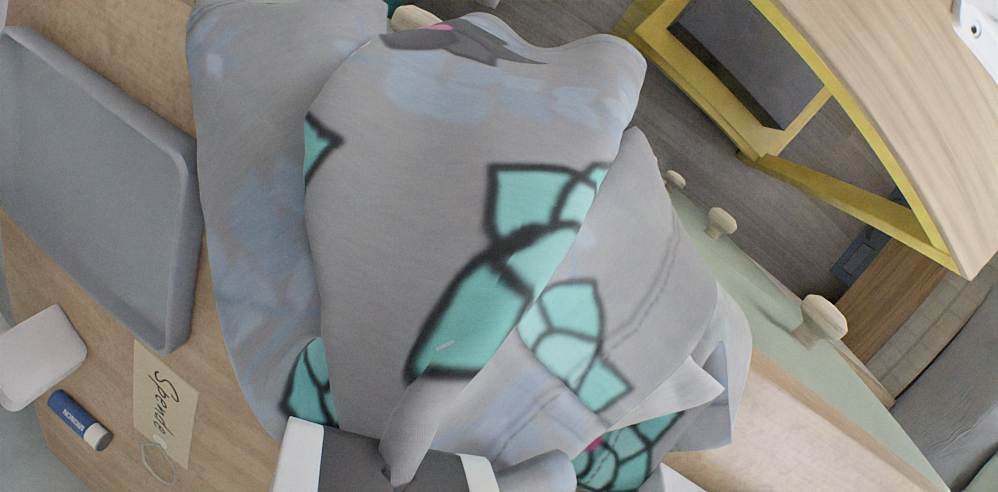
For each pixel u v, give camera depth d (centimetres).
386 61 9.5
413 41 10.9
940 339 61.8
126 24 9.7
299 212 9.1
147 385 15.7
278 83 8.8
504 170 7.9
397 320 6.7
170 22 9.6
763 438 11.9
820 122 91.8
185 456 17.3
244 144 8.7
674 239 11.5
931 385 56.8
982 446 44.0
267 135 8.8
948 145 27.5
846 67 27.4
